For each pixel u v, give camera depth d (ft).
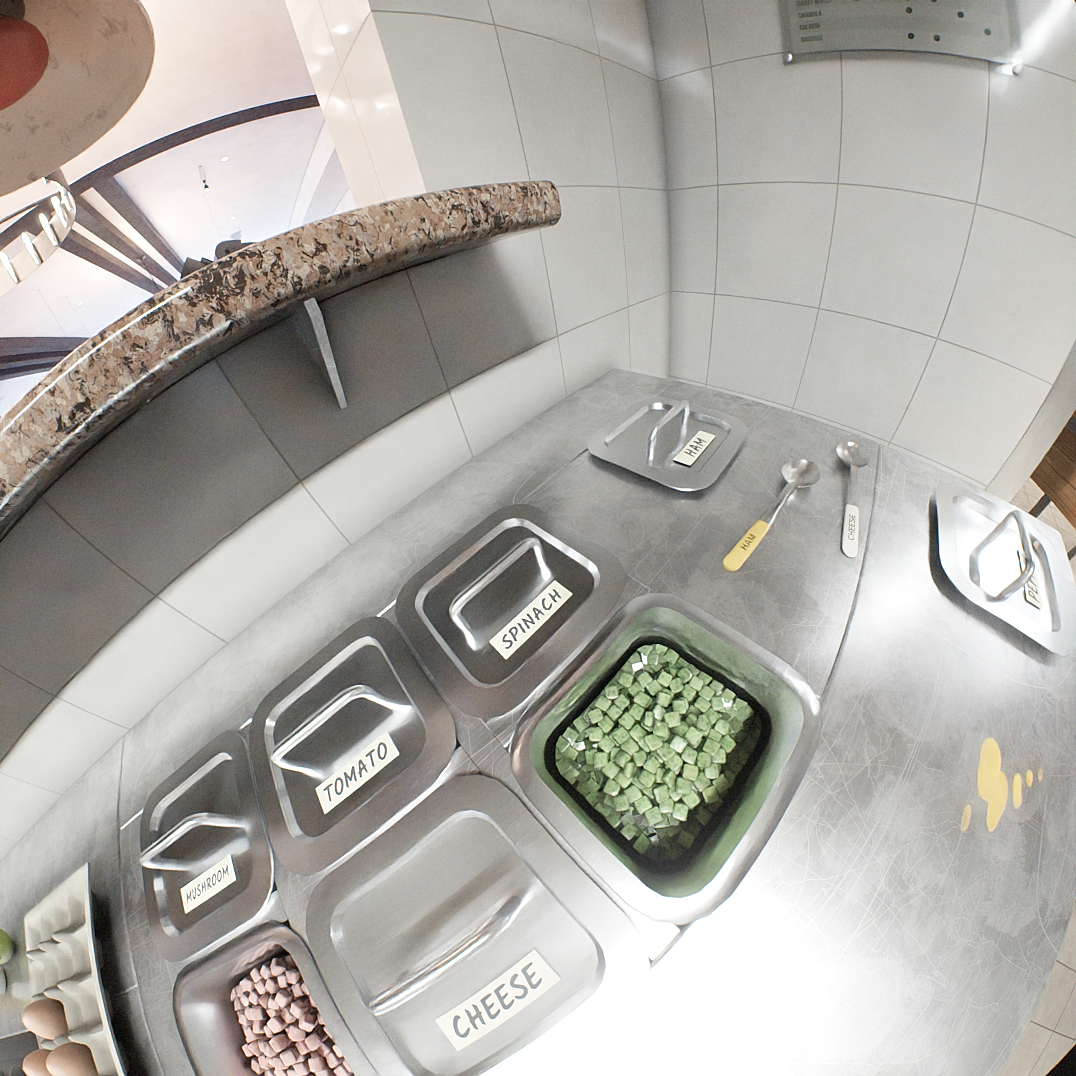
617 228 1.321
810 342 1.383
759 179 1.027
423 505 1.245
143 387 0.348
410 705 0.707
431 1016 0.248
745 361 1.774
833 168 0.748
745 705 0.628
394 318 0.929
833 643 0.544
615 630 0.717
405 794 0.544
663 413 1.325
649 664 0.768
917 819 0.258
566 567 0.902
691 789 0.528
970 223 0.435
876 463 0.844
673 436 1.192
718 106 0.877
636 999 0.229
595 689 0.775
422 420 1.177
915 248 0.696
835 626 0.567
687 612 0.699
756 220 1.187
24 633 0.414
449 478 1.336
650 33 0.737
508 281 1.123
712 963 0.246
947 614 0.459
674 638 0.774
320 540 1.097
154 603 0.733
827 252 1.030
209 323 0.374
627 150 1.101
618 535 0.923
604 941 0.309
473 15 0.457
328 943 0.330
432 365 1.099
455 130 0.697
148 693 0.775
